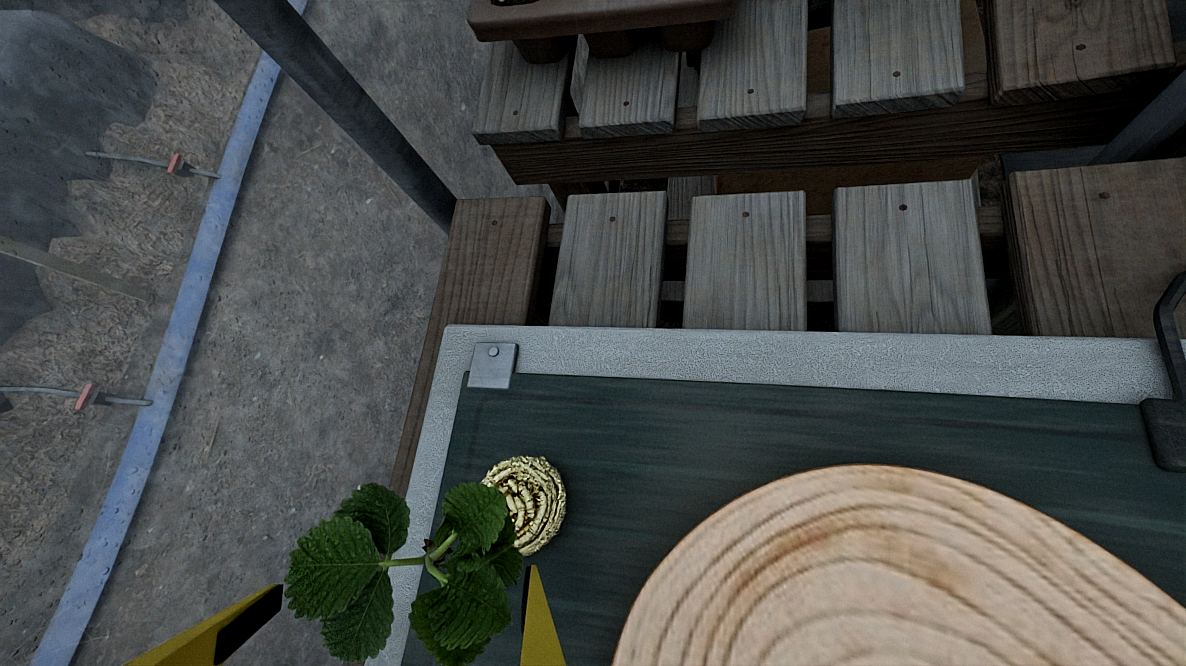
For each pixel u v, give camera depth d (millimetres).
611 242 401
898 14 412
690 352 331
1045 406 278
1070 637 224
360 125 402
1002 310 571
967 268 338
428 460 346
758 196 387
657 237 394
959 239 345
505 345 356
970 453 277
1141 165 338
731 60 434
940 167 798
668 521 297
